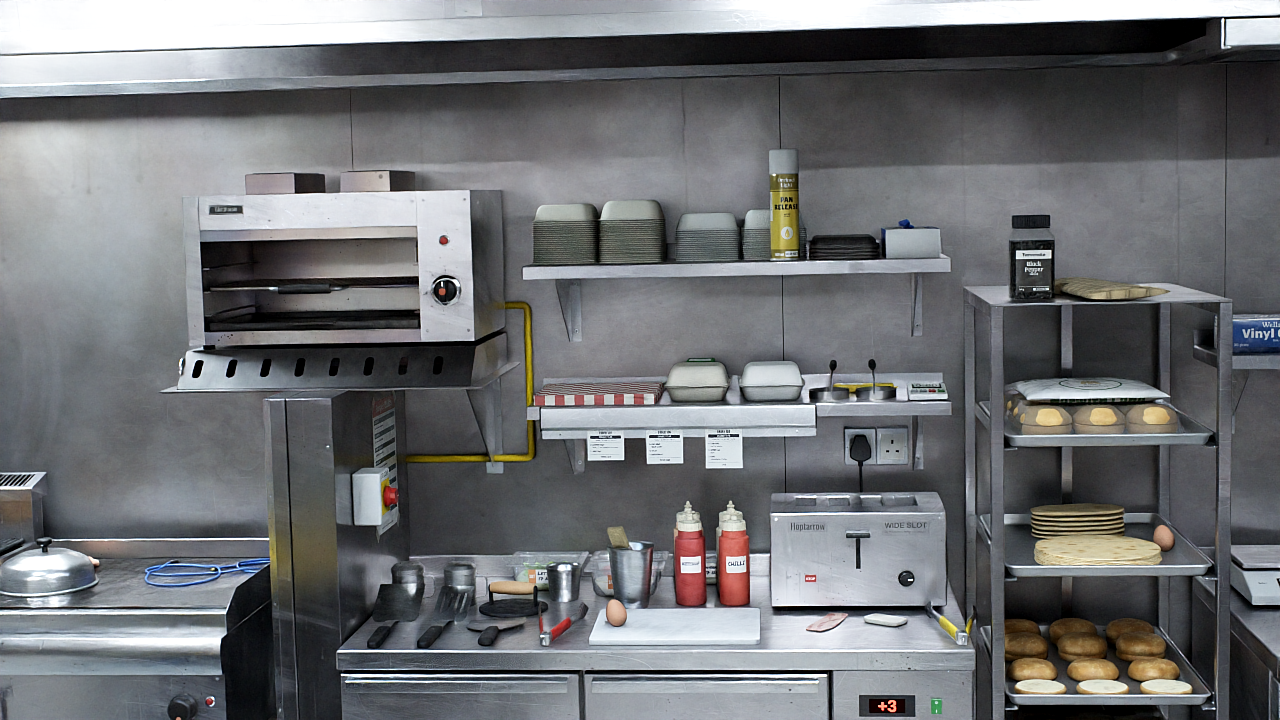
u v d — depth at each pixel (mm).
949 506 4116
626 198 4108
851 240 3833
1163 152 3996
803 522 3734
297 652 3603
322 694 3607
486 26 2873
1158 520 3966
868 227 4068
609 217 3908
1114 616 4109
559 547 4204
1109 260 4029
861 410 3850
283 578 3588
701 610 3747
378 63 4120
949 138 4032
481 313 3828
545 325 4154
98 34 2928
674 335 4130
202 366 3890
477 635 3627
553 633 3551
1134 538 3698
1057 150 4015
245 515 4261
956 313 4070
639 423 3873
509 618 3729
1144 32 3968
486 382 3738
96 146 4202
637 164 4098
